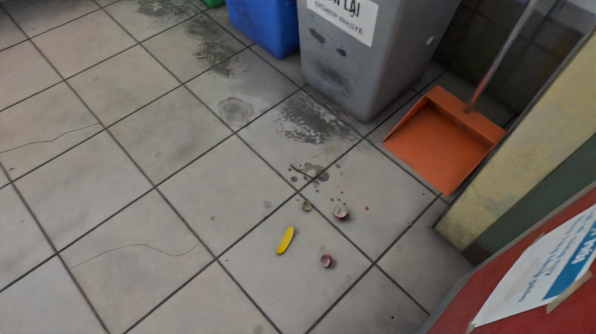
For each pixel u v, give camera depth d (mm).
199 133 1224
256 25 1377
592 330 234
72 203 1072
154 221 1051
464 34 1299
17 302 922
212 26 1521
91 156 1161
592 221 388
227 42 1471
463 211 923
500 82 1303
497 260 686
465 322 531
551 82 581
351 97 1212
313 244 1031
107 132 1215
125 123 1236
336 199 1110
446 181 1152
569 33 1056
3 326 891
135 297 938
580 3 997
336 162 1181
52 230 1026
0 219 1038
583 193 502
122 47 1436
